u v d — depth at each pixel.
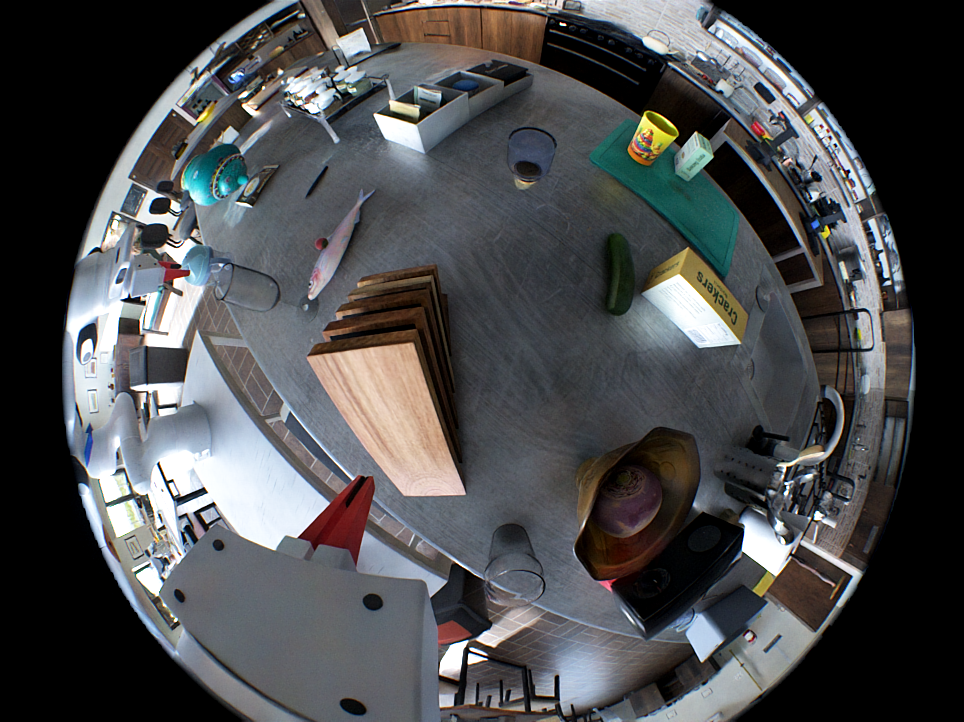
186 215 0.604
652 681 1.339
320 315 0.428
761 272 0.414
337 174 0.426
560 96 0.418
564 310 0.423
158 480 0.622
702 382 0.419
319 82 0.262
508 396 0.424
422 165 0.424
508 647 1.355
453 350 0.425
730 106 0.417
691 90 0.542
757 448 0.376
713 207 0.405
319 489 0.458
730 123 0.463
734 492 0.377
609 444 0.423
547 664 1.353
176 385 1.258
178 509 1.416
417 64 0.422
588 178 0.420
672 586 0.277
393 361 0.222
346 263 0.427
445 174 0.424
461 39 1.008
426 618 0.055
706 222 0.406
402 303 0.269
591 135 0.419
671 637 0.422
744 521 0.389
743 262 0.415
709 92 0.432
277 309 0.429
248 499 0.451
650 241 0.419
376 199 0.425
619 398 0.422
